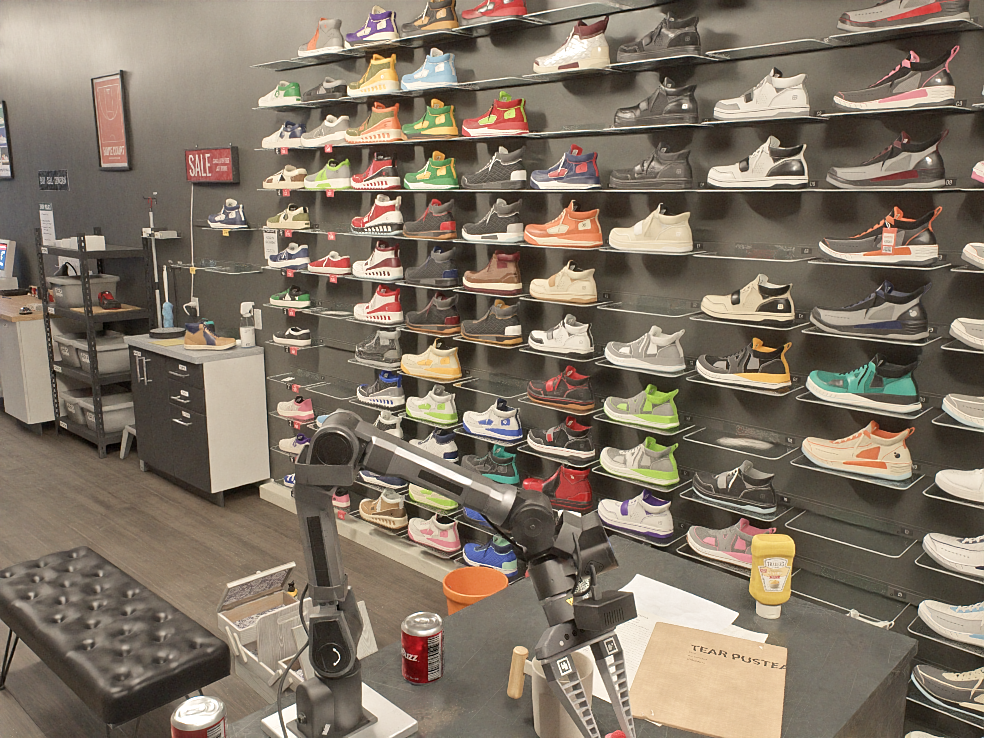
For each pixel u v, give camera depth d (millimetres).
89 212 6313
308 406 4453
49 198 6821
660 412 2861
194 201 5182
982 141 2209
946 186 2269
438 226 3482
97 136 5977
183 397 4779
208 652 2493
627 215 2999
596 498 3275
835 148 2466
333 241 4248
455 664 1334
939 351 2353
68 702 2984
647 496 3012
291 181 4196
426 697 1247
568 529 1079
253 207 4723
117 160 5831
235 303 5023
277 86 4150
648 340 2859
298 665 2931
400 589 3822
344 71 3984
